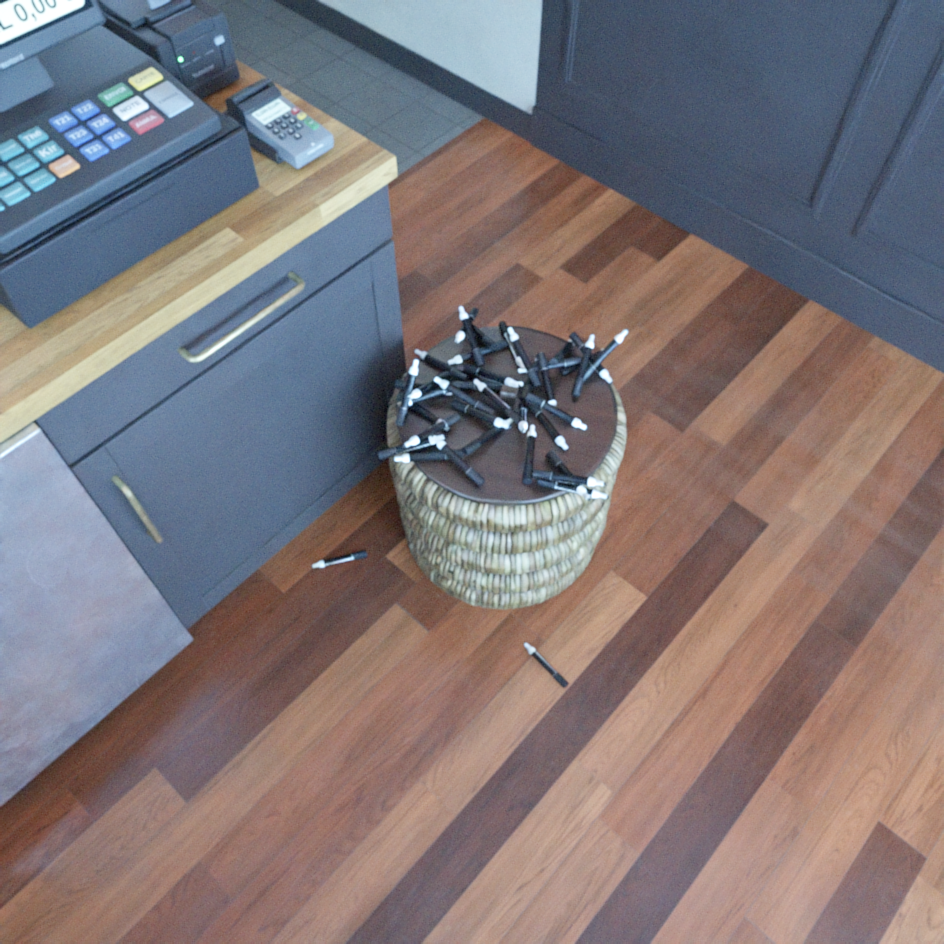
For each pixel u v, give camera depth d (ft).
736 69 7.117
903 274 7.252
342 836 5.438
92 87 3.961
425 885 5.283
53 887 5.273
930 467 6.998
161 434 4.475
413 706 5.900
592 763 5.690
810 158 7.166
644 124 8.101
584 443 5.264
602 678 6.012
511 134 9.412
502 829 5.463
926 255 6.999
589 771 5.662
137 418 4.304
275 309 4.388
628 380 7.496
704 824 5.481
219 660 6.079
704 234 8.414
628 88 7.997
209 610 6.291
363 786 5.607
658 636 6.185
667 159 8.209
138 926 5.157
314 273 4.655
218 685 5.979
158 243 4.077
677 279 8.182
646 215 8.684
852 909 5.214
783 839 5.433
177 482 4.840
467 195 8.849
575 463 5.183
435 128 9.468
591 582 6.421
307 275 4.621
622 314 7.930
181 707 5.893
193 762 5.689
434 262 8.304
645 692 5.957
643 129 8.161
